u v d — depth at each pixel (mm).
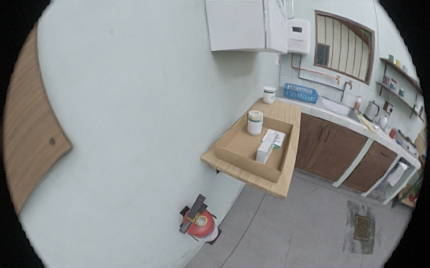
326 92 999
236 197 1134
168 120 241
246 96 545
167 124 242
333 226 648
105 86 121
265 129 447
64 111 78
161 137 239
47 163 54
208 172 459
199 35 221
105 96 127
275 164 313
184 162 324
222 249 776
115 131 156
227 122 462
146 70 166
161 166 260
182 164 320
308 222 797
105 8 60
